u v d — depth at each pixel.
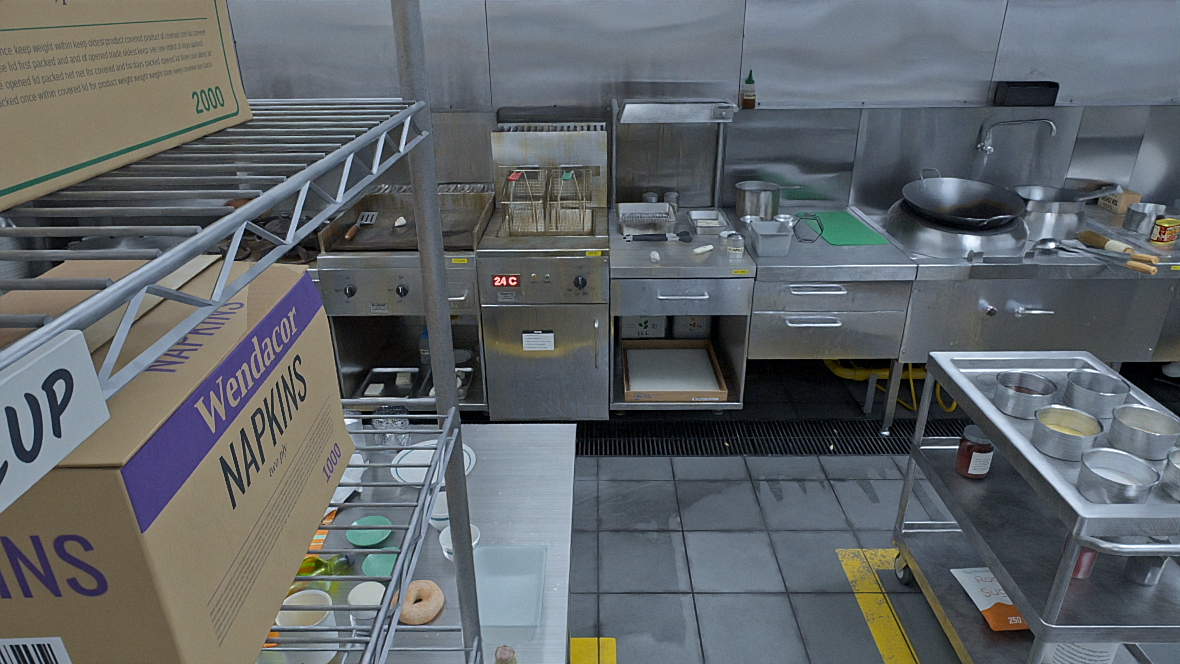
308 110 0.621
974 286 2.799
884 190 3.477
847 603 2.291
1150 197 3.480
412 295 2.814
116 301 0.237
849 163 3.426
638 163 3.435
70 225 3.588
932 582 2.135
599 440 3.168
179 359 0.458
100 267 0.615
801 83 3.389
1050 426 1.742
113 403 0.407
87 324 0.225
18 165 0.324
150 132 0.423
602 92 3.414
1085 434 1.702
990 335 2.884
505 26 3.299
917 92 3.401
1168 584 1.687
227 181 0.374
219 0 0.505
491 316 2.850
